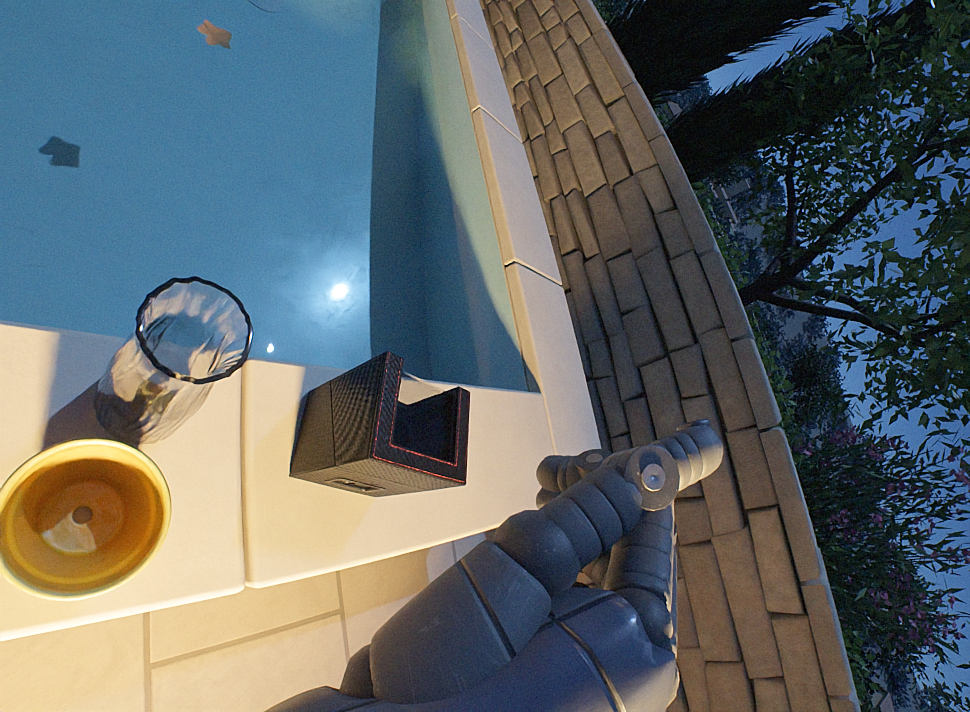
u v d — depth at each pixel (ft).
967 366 5.769
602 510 0.301
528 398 2.780
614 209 5.441
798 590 3.407
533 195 4.204
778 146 15.993
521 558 0.277
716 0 12.572
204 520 1.108
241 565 1.143
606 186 5.577
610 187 5.589
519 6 7.443
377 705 0.213
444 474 1.262
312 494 1.415
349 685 0.232
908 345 5.952
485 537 4.359
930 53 6.401
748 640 3.566
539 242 3.867
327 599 2.816
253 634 2.345
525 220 3.793
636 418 4.809
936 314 8.780
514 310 3.264
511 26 7.477
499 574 0.265
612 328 5.203
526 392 2.794
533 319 3.229
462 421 1.412
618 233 5.349
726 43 14.140
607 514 0.300
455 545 3.996
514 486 2.343
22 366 0.869
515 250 3.400
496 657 0.229
